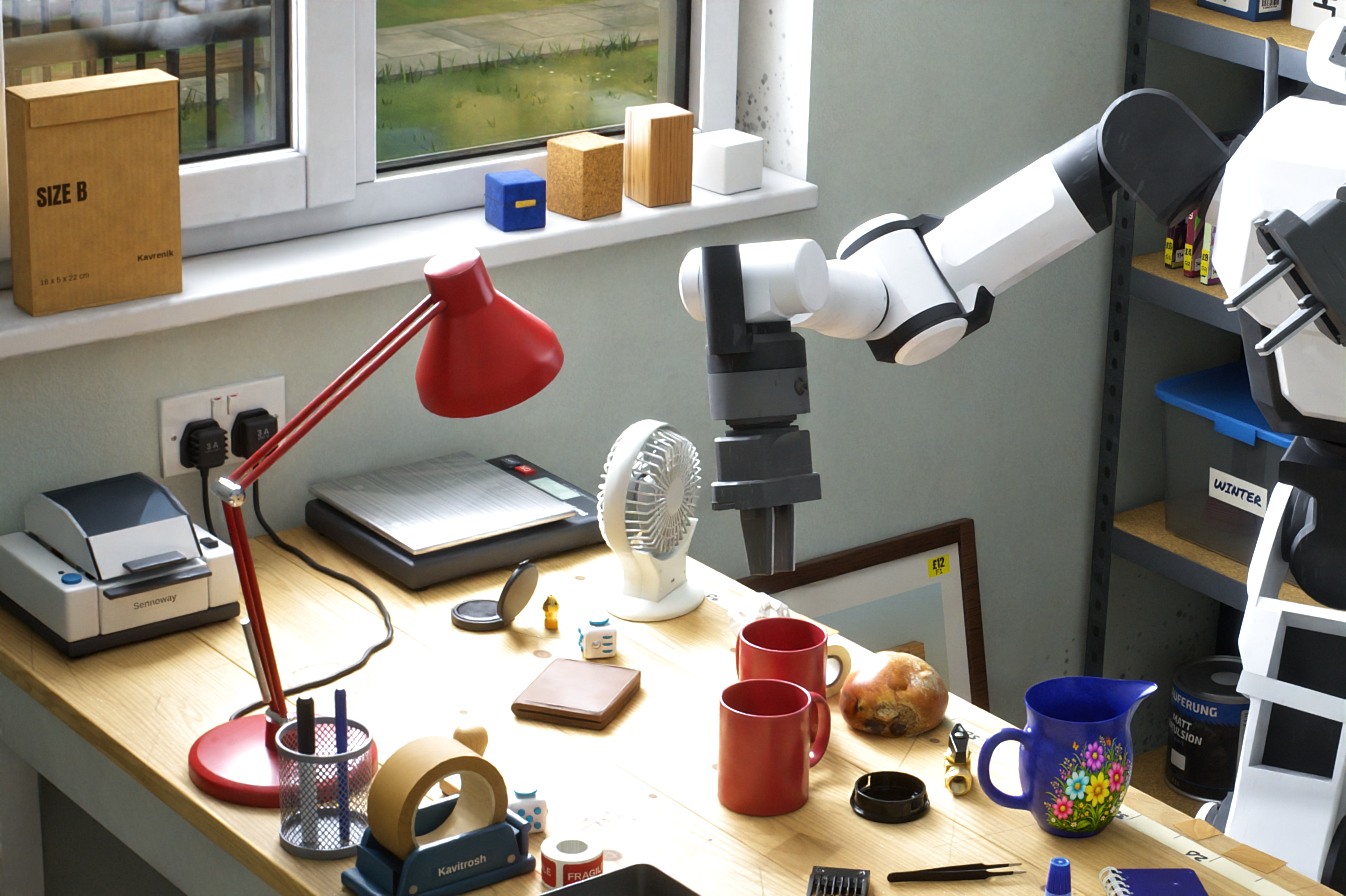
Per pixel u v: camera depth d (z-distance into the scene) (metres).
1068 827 2.703
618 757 2.813
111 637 2.943
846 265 2.889
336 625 3.047
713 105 3.659
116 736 2.779
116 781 2.838
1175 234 3.983
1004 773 2.833
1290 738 3.047
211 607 3.018
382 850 2.558
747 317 2.717
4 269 3.083
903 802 2.722
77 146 2.994
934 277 2.955
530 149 3.529
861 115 3.695
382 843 2.538
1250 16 3.847
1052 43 3.877
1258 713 3.004
